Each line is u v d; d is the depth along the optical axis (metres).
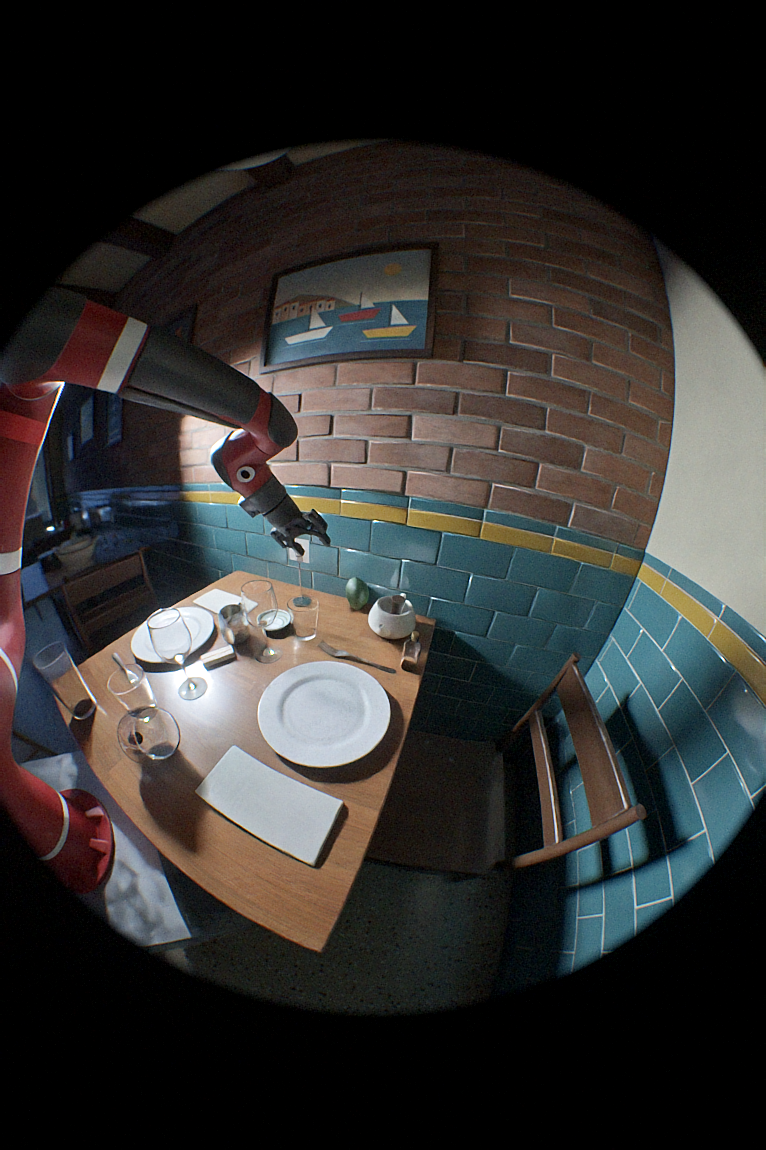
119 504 1.198
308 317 0.520
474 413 0.539
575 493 0.530
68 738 0.608
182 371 0.185
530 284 0.330
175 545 1.094
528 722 0.564
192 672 0.480
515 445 0.538
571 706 0.418
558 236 0.207
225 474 0.426
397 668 0.581
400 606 0.667
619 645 0.557
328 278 0.447
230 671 0.508
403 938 0.319
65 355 0.071
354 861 0.217
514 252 0.288
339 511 0.755
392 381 0.562
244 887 0.154
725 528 0.222
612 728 0.468
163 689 0.416
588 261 0.220
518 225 0.227
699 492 0.290
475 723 0.929
